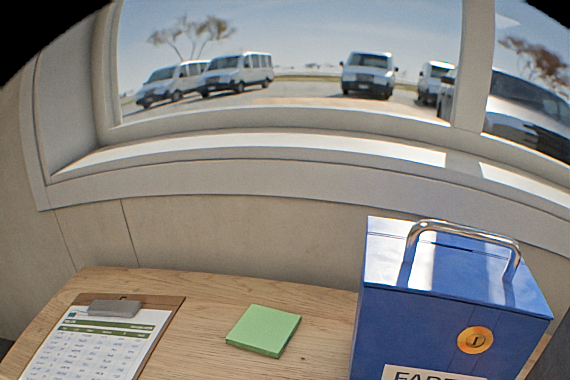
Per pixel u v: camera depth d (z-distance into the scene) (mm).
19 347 433
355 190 415
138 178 440
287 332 445
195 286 523
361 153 378
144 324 459
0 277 690
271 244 516
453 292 243
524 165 440
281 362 426
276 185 429
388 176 390
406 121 444
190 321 470
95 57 337
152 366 415
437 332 271
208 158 413
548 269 430
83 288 528
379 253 271
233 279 535
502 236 232
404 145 431
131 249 565
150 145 455
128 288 522
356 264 514
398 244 284
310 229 483
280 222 482
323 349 442
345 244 491
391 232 298
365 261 262
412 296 248
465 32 279
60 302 504
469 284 251
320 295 513
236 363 423
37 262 625
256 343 431
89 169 431
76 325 459
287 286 525
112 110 479
